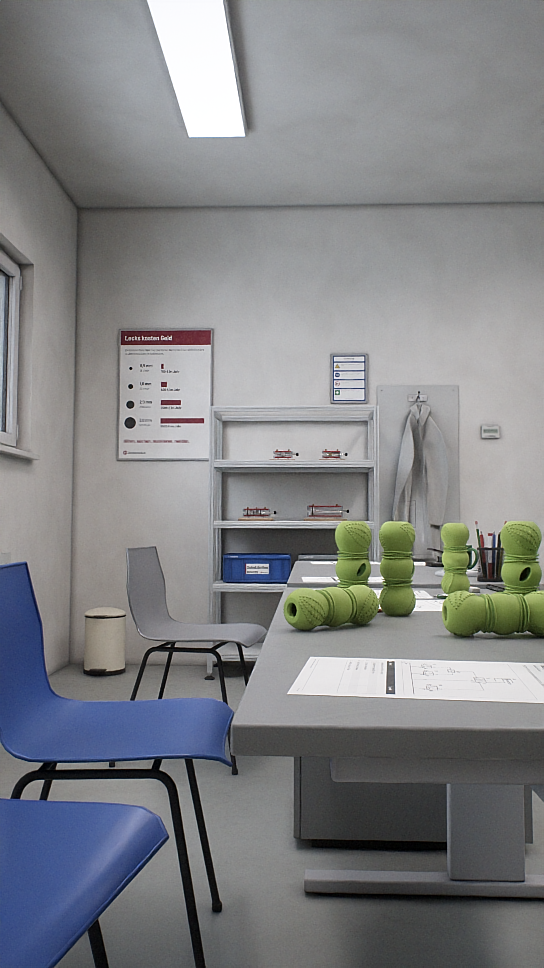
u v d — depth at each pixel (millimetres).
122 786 2663
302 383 5083
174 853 2119
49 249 4637
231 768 2866
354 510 5021
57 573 4793
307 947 1648
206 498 5065
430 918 1772
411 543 1370
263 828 2297
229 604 5019
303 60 3547
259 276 5136
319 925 1739
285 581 4628
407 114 4006
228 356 5113
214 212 5173
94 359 5149
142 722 1718
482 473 5001
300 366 5090
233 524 4577
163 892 1893
